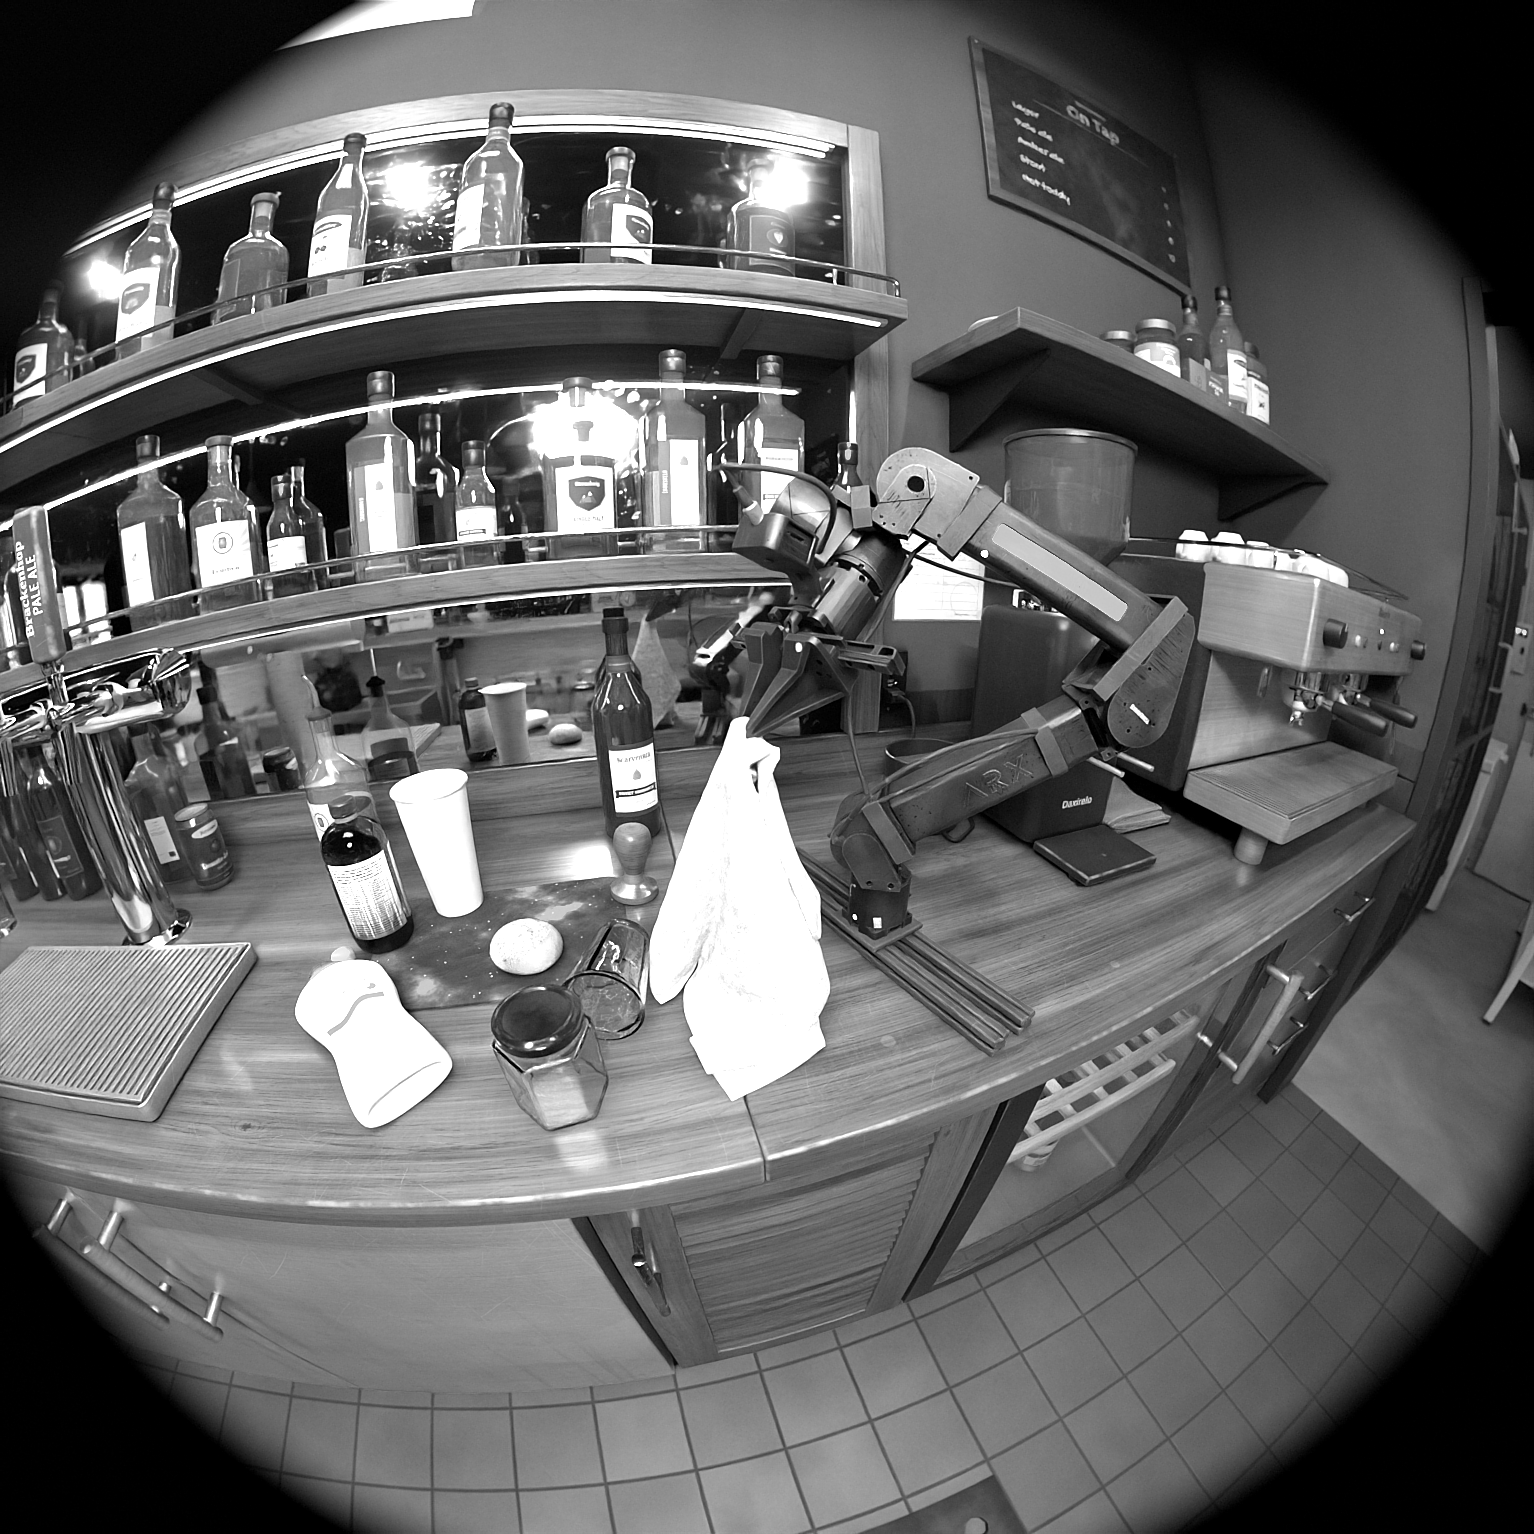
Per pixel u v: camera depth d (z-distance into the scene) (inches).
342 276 15.39
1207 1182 35.01
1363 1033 44.86
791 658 15.00
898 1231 21.29
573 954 20.86
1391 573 28.25
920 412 31.80
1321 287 24.62
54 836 17.34
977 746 18.40
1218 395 27.16
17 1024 9.23
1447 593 23.66
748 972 16.25
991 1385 23.46
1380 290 19.72
